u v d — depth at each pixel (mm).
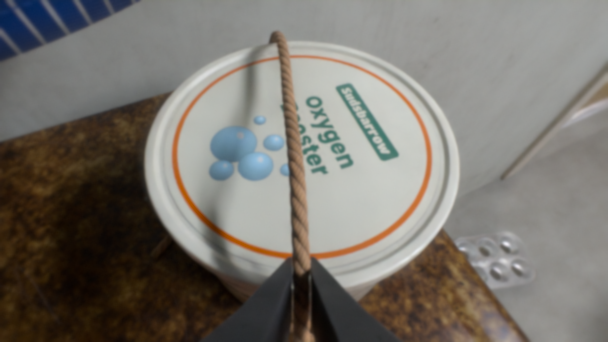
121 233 267
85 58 311
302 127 183
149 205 281
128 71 338
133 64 335
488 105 791
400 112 191
